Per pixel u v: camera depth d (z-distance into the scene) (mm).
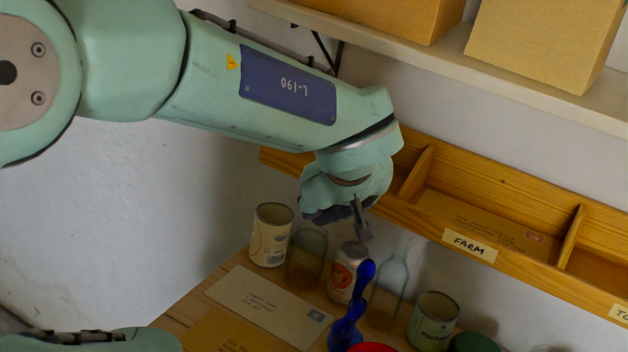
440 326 1085
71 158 1604
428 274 1202
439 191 1102
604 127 739
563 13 753
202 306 1122
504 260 936
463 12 965
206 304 1128
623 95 811
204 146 1366
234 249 1436
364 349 1021
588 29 744
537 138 1007
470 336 1082
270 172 1302
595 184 989
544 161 1015
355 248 1160
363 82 1122
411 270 1218
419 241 1185
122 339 469
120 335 465
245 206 1371
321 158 599
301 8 889
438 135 1088
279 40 1176
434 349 1113
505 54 807
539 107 768
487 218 1046
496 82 782
